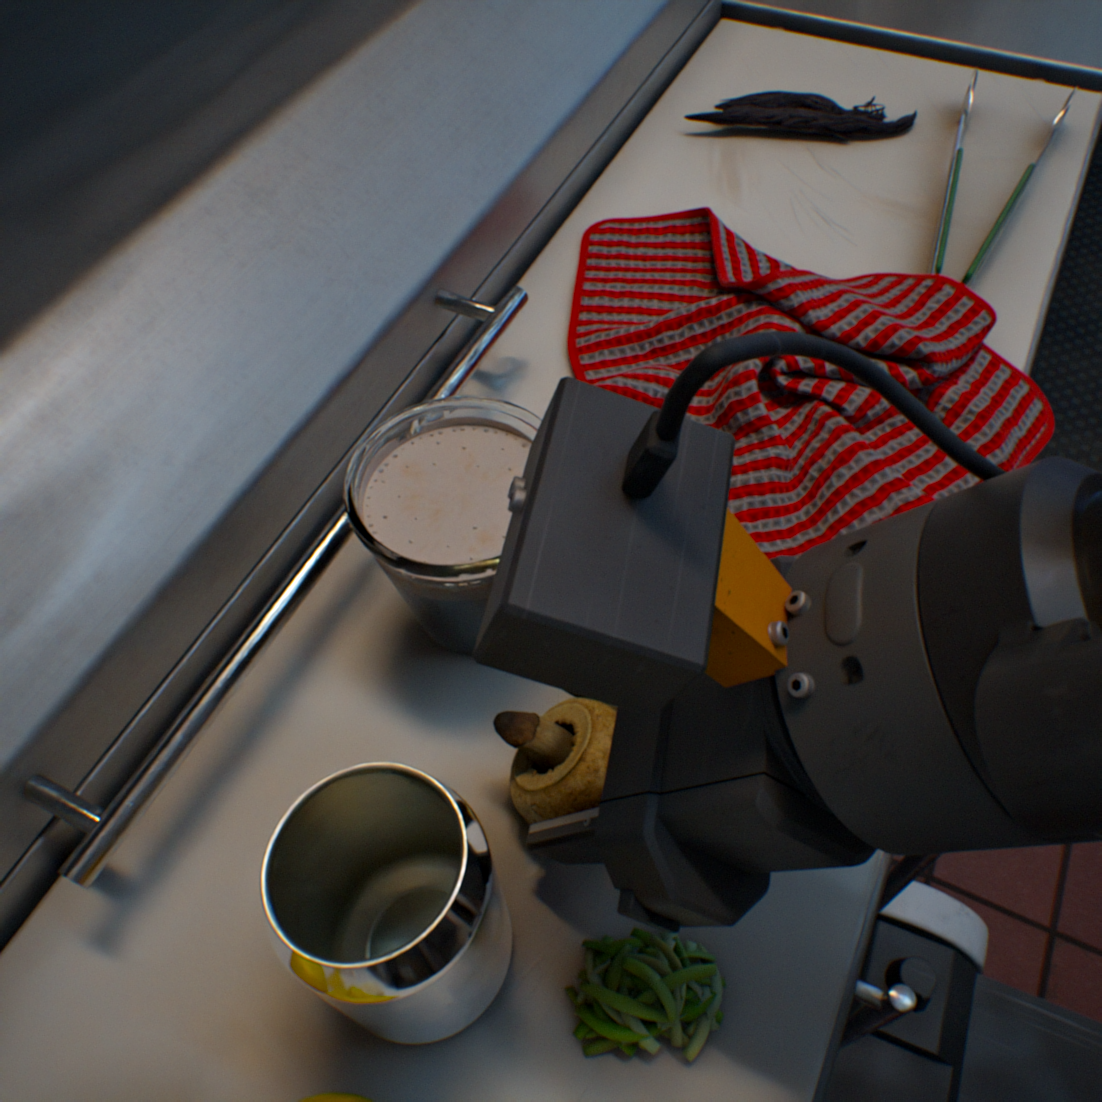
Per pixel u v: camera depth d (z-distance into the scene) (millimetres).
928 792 208
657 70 662
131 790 333
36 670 341
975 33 707
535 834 332
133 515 373
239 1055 325
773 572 233
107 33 512
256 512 409
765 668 231
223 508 391
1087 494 203
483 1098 315
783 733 243
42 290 387
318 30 506
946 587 200
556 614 188
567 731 351
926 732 201
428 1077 319
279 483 417
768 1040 322
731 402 462
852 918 344
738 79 681
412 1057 323
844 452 441
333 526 399
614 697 212
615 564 198
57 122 461
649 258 563
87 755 363
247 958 343
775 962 336
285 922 281
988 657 181
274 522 425
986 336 497
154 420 387
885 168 612
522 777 349
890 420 475
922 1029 929
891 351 473
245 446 403
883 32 716
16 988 340
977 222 577
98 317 388
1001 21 716
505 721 344
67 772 356
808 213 587
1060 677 162
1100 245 1929
